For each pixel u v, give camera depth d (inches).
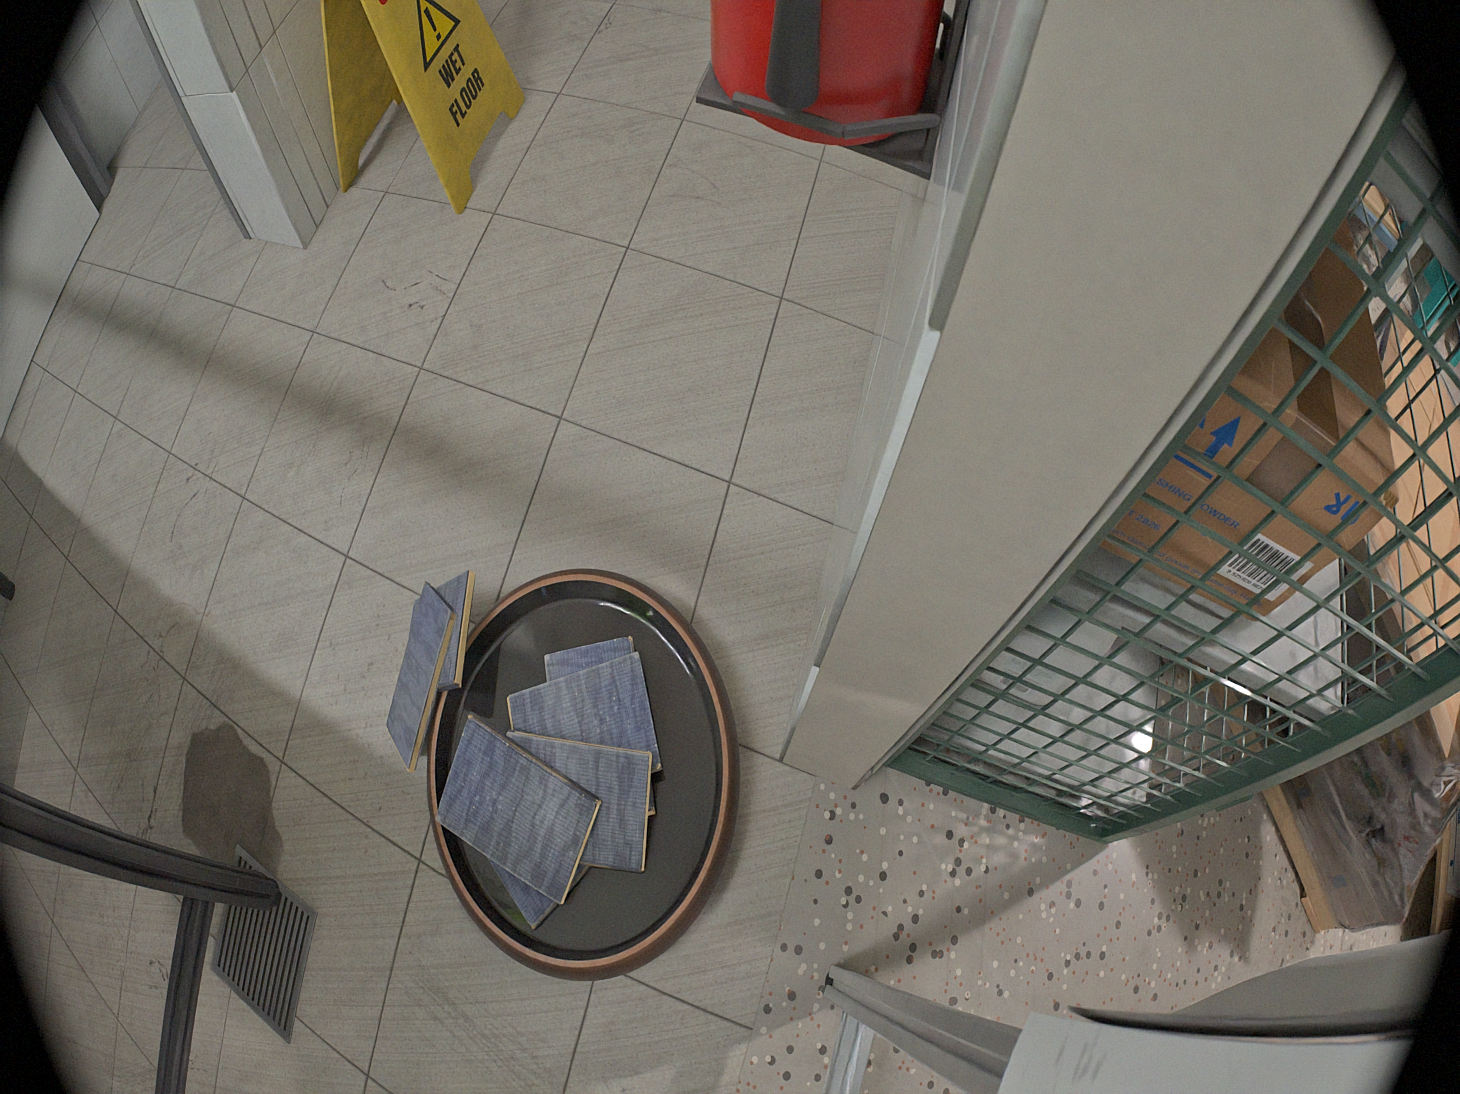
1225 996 9.48
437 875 38.33
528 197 52.66
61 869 35.48
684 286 49.96
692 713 39.38
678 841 37.39
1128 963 36.76
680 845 37.33
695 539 44.50
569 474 45.67
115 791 38.04
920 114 17.35
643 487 45.45
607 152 54.00
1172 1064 5.82
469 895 34.86
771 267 50.56
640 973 37.19
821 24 13.77
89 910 34.93
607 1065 35.58
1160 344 9.14
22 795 16.31
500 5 61.14
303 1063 34.13
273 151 43.95
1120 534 20.00
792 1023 36.46
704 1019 36.50
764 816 39.83
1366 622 13.88
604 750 35.96
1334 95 4.74
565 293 49.79
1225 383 10.83
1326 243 7.46
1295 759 21.18
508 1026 35.98
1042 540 14.47
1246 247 7.07
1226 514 16.88
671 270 50.38
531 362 48.10
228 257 52.35
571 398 47.28
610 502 45.14
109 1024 32.41
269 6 37.33
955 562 16.62
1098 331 9.59
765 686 41.97
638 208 52.15
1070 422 11.39
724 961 37.47
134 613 42.26
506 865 34.94
